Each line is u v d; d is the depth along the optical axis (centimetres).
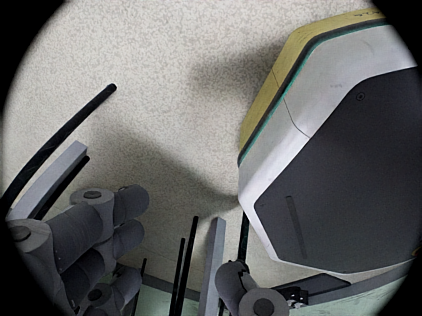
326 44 19.5
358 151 20.3
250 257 99.6
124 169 65.4
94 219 5.7
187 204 74.5
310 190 25.2
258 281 124.1
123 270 8.9
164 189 70.0
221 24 35.1
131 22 36.1
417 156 19.5
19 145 64.6
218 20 34.7
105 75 44.1
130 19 35.7
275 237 34.0
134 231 8.9
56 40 38.8
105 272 7.5
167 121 50.9
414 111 16.3
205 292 56.9
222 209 74.0
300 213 28.6
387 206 25.7
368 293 104.6
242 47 37.4
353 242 32.9
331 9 30.7
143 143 56.8
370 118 17.7
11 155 69.6
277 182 24.9
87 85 46.2
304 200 26.6
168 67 41.7
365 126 18.3
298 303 130.3
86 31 37.5
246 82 42.0
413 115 16.6
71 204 5.9
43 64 42.9
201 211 76.5
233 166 58.7
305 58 22.8
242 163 33.0
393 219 27.5
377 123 17.9
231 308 7.1
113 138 56.9
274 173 24.0
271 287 130.2
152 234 95.1
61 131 32.1
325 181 23.8
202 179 64.2
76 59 41.9
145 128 53.2
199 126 50.8
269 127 26.7
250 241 88.0
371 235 31.0
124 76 43.9
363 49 15.0
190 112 48.4
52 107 51.6
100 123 53.7
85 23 36.4
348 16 25.2
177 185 67.7
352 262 38.5
